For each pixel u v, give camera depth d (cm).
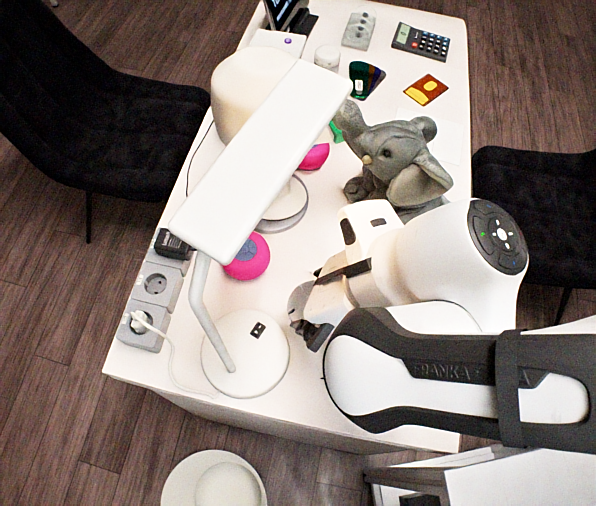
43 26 114.3
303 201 81.6
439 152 91.7
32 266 157.3
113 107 136.2
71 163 122.4
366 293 44.6
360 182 82.4
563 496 58.6
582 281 108.8
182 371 68.8
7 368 138.6
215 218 34.9
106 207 170.7
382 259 42.0
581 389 19.0
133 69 210.0
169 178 121.4
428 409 26.5
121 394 136.9
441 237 34.6
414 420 27.6
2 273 155.4
